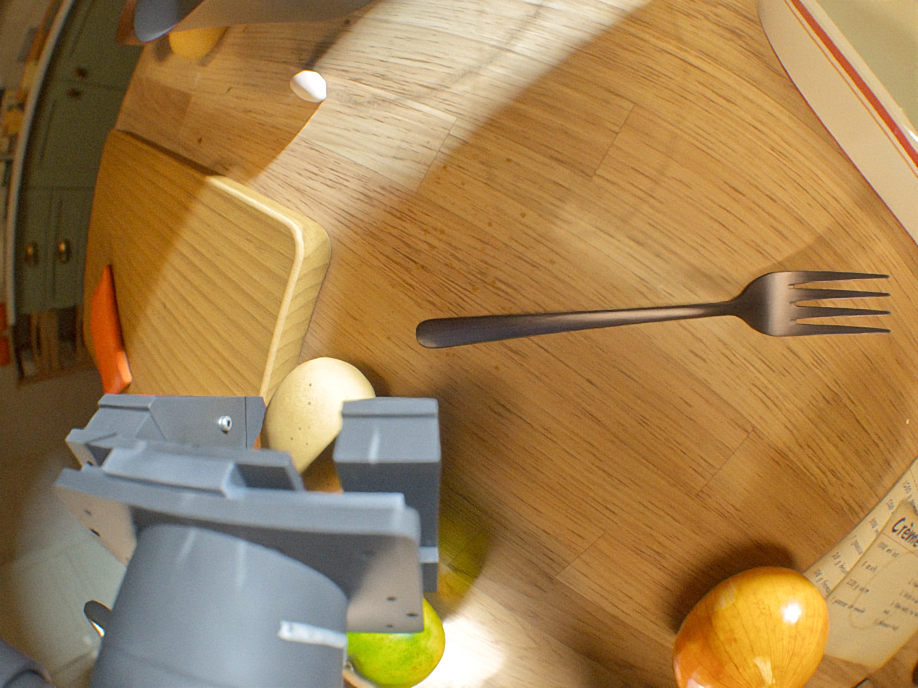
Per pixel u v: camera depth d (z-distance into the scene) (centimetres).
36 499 127.3
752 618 9.3
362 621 9.7
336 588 8.0
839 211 9.5
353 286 19.4
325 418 16.1
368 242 18.6
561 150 14.1
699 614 11.7
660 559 15.4
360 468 8.6
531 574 18.5
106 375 31.6
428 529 10.3
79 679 59.5
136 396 9.2
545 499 17.4
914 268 7.9
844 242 9.7
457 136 15.7
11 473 122.3
